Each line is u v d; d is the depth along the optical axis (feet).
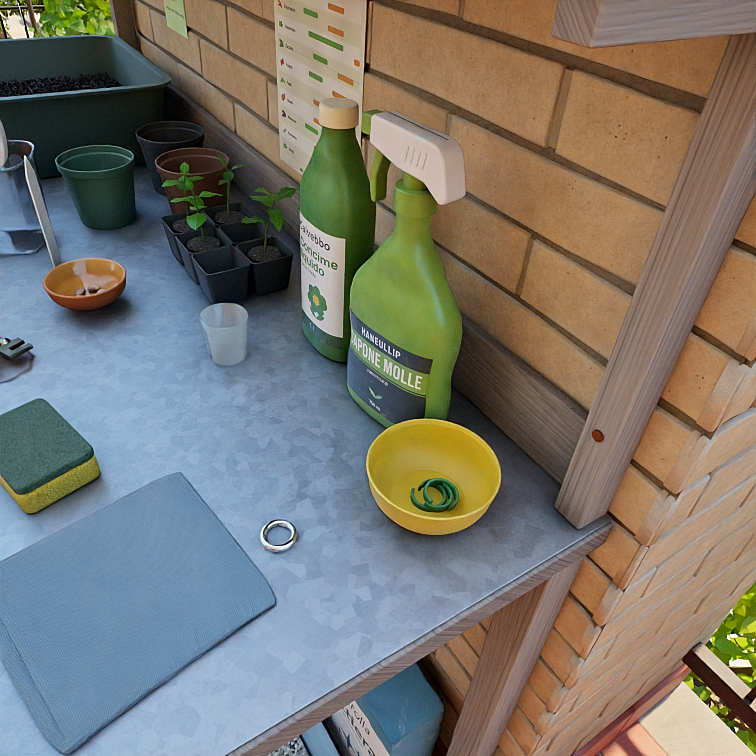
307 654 1.390
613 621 2.007
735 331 1.283
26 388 2.007
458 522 1.546
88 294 2.400
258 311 2.427
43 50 3.845
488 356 1.922
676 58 1.212
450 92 1.778
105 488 1.714
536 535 1.680
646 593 2.026
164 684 1.321
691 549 2.027
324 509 1.704
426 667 3.303
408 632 1.444
